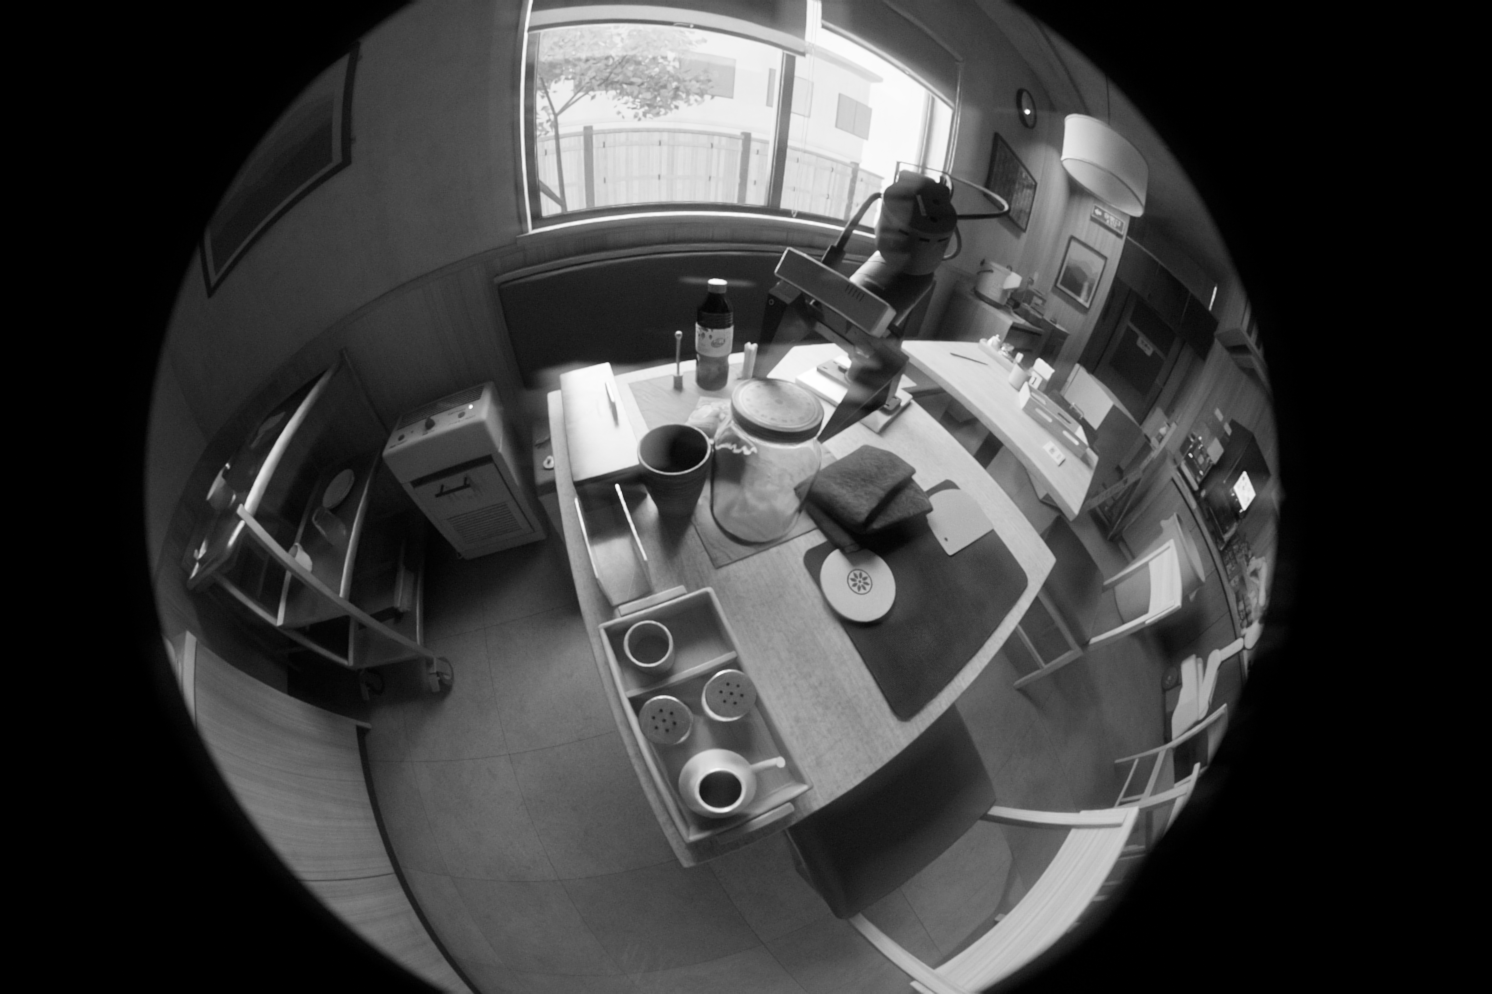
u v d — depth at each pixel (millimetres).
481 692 780
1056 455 596
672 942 288
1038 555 394
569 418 447
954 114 547
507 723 734
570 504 425
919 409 637
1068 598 600
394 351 672
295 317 336
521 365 888
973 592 354
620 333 967
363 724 513
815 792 218
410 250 502
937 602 347
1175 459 737
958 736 425
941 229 148
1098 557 1173
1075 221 1022
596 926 301
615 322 932
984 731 710
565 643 941
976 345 1069
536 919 264
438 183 411
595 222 712
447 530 924
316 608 386
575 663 902
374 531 919
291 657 489
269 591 480
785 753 229
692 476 344
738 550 394
